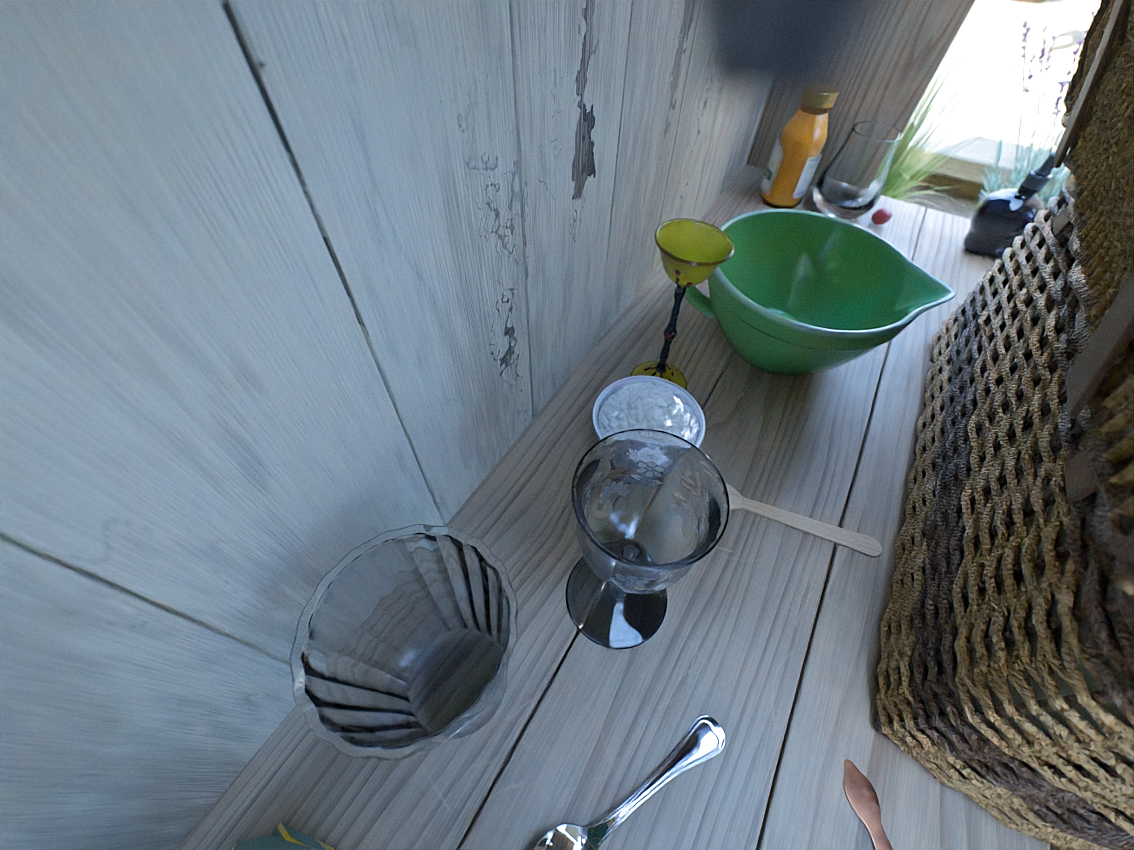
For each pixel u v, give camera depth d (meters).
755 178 0.733
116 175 0.118
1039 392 0.289
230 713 0.242
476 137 0.218
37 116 0.104
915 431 0.443
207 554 0.188
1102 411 0.178
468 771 0.277
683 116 0.432
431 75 0.183
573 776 0.277
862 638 0.330
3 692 0.147
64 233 0.115
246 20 0.127
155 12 0.112
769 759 0.286
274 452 0.195
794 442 0.430
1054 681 0.197
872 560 0.365
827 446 0.429
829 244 0.494
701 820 0.268
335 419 0.217
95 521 0.148
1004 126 4.038
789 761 0.286
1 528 0.129
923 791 0.281
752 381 0.474
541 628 0.326
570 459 0.410
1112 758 0.187
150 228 0.128
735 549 0.366
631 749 0.286
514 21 0.208
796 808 0.273
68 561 0.147
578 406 0.445
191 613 0.194
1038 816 0.248
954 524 0.307
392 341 0.228
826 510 0.389
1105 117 0.271
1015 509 0.253
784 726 0.297
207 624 0.214
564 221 0.324
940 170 1.122
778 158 0.636
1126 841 0.223
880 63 0.603
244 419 0.177
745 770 0.282
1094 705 0.181
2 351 0.114
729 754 0.287
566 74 0.256
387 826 0.261
